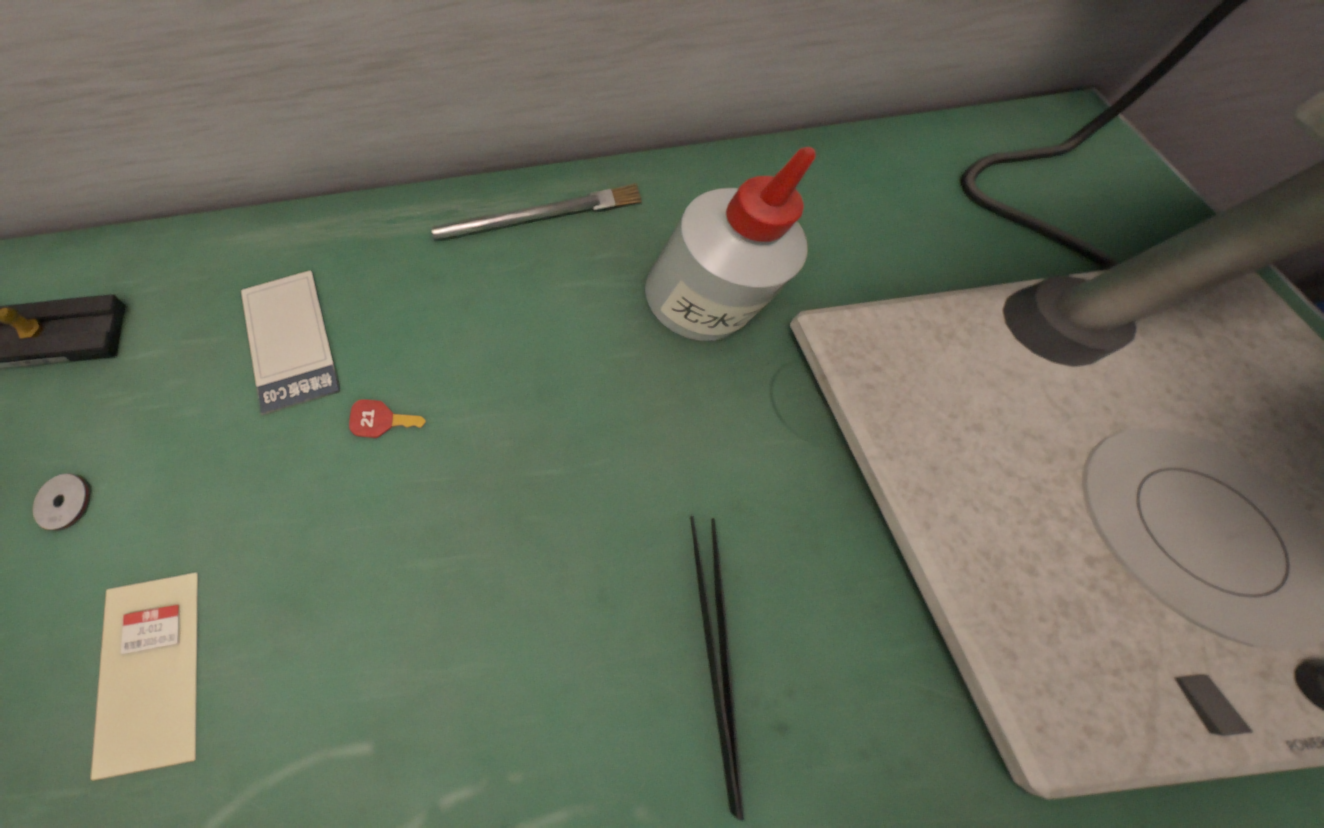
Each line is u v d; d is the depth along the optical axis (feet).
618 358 1.200
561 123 1.372
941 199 1.325
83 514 1.131
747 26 1.185
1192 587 0.871
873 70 1.335
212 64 1.121
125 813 0.903
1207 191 2.032
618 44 1.188
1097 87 1.476
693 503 1.055
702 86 1.318
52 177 1.339
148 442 1.192
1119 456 0.966
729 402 1.139
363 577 1.038
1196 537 0.902
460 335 1.254
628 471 1.091
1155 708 0.815
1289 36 1.391
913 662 0.918
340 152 1.374
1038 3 1.218
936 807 0.835
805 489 1.052
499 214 1.365
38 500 1.132
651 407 1.146
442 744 0.914
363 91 1.221
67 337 1.265
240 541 1.084
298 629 1.007
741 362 1.176
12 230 1.489
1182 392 1.016
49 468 1.181
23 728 0.968
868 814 0.837
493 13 1.093
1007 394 1.037
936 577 0.915
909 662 0.918
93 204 1.437
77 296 1.381
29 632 1.037
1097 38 1.326
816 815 0.840
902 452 1.004
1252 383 1.014
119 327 1.317
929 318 1.117
